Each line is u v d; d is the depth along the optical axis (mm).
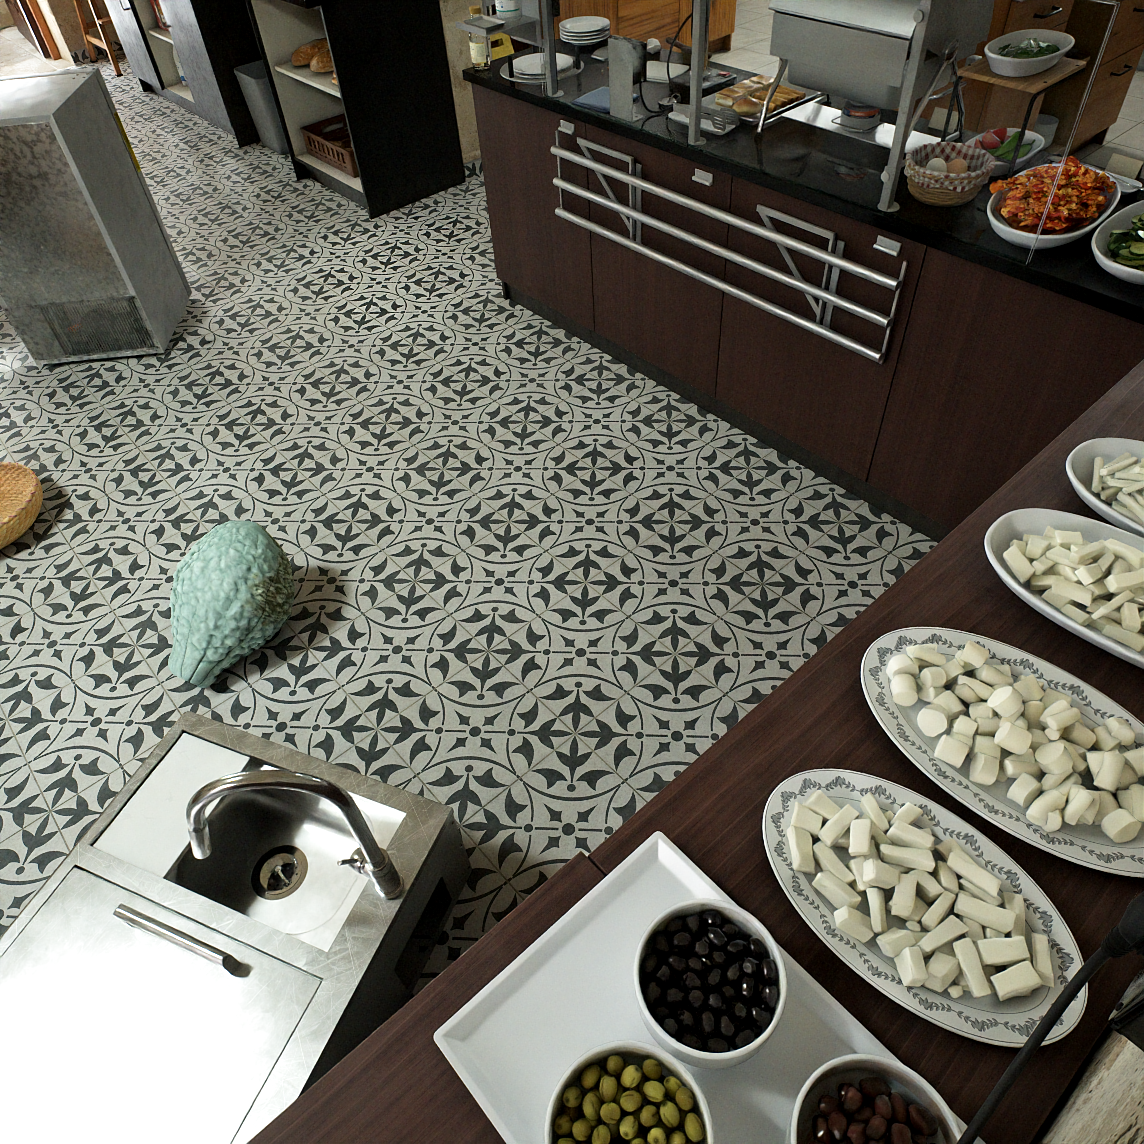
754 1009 732
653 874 869
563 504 2471
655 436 2663
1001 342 1810
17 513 2401
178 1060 1270
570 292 2907
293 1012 1308
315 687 2070
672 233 2329
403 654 2125
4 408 2975
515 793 1846
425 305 3295
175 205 4087
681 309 2526
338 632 2186
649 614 2170
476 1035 775
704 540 2339
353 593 2276
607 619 2166
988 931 794
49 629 2248
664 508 2436
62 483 2668
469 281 3406
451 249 3605
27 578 2385
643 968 762
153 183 4291
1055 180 1547
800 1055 749
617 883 855
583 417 2750
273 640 2179
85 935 1407
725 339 2450
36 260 2843
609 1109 677
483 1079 745
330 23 3285
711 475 2522
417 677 2074
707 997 738
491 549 2361
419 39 3554
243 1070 1256
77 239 2803
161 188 4241
